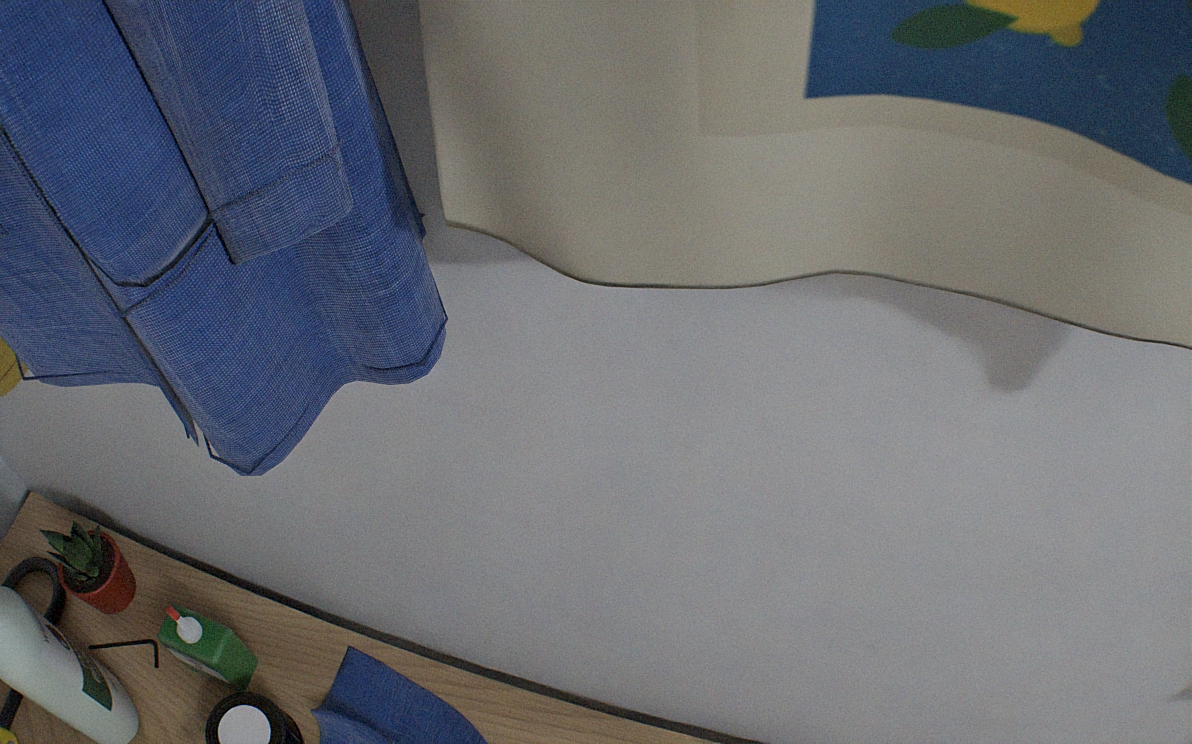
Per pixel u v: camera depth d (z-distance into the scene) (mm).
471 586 661
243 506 695
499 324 404
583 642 682
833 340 347
